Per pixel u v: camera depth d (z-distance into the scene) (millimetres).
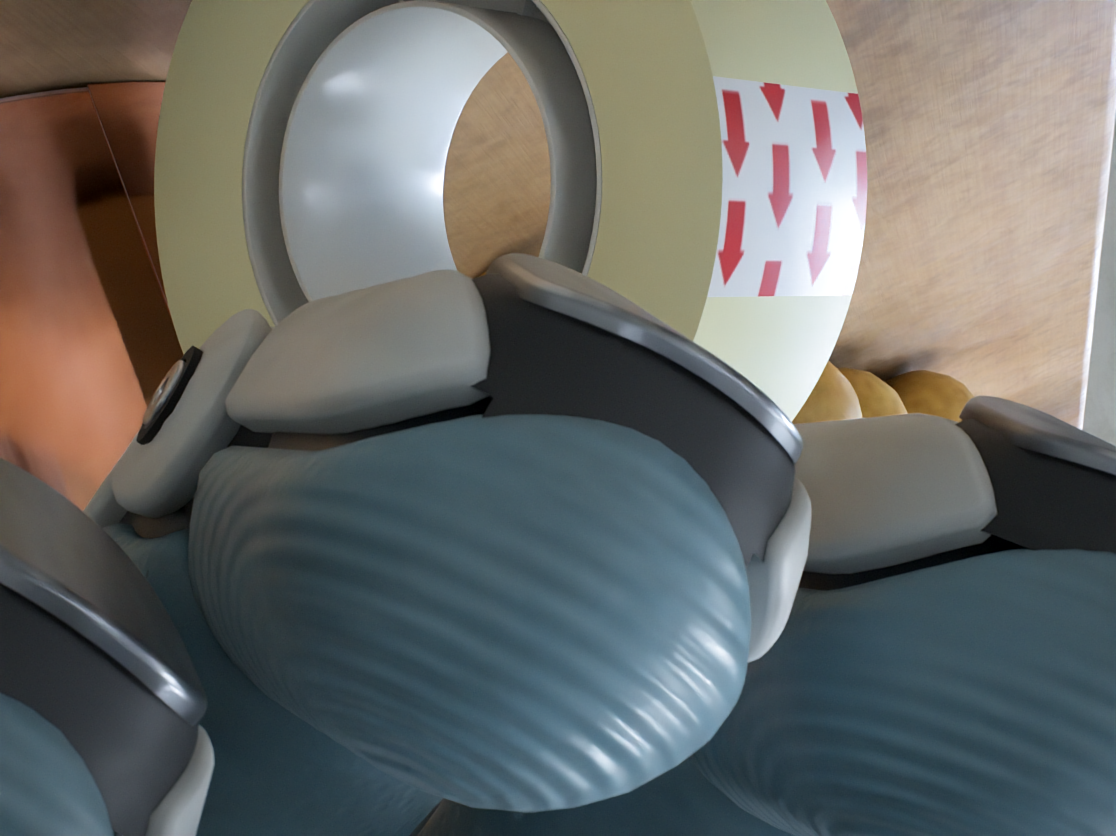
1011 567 61
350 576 54
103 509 76
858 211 168
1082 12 283
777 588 57
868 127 294
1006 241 381
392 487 53
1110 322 3057
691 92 155
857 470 66
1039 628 60
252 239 181
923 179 327
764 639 58
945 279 390
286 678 59
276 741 71
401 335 55
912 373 444
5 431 184
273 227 183
